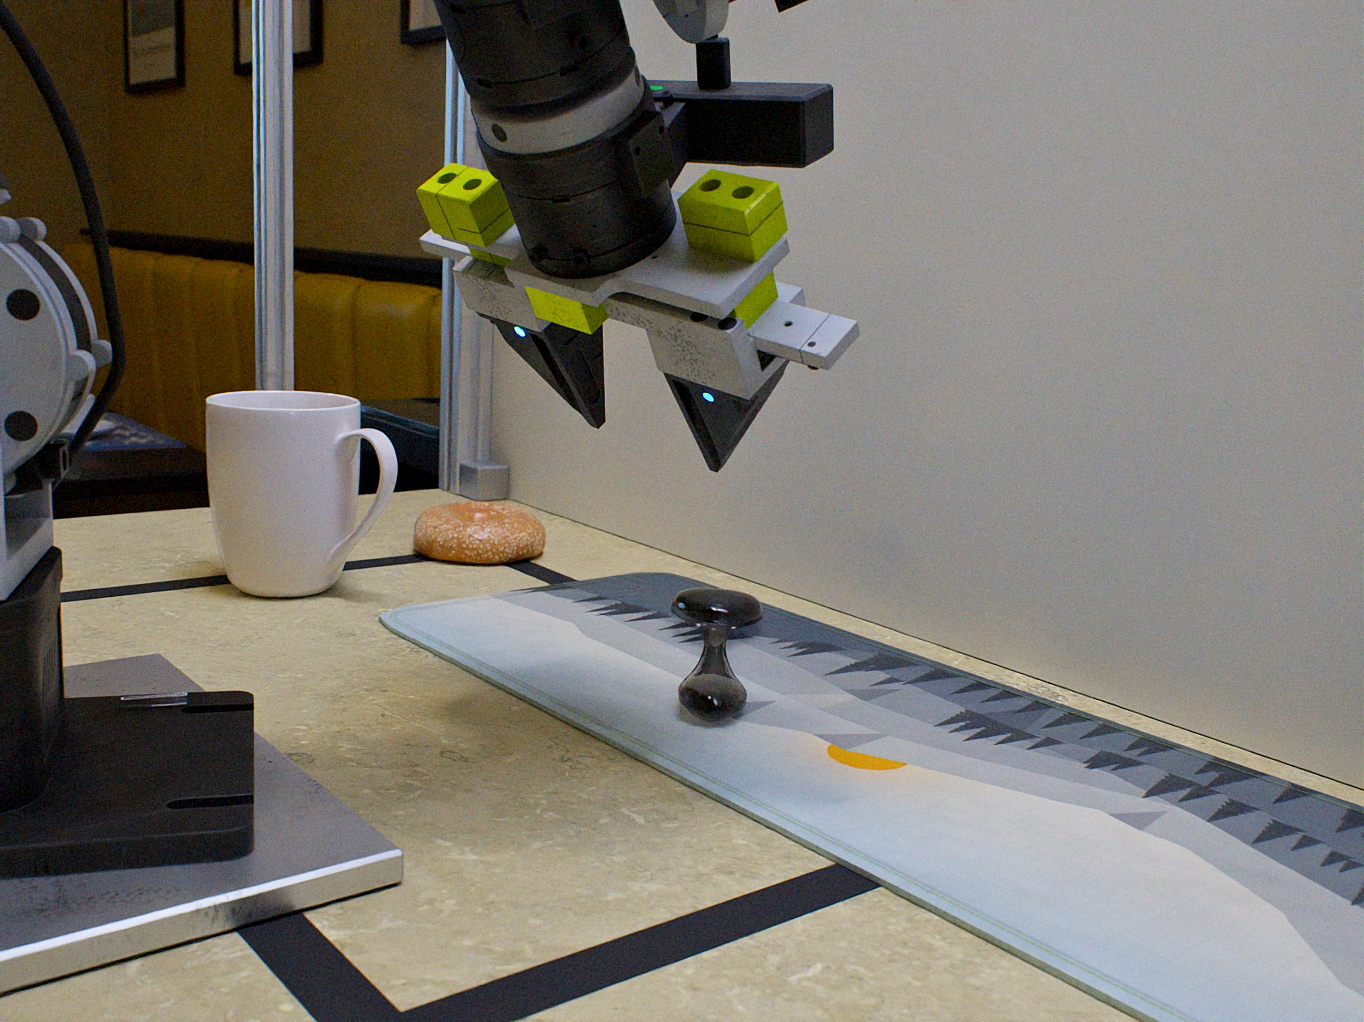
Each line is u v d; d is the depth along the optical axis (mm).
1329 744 549
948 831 474
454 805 480
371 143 2634
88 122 3970
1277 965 394
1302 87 536
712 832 469
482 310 546
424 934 391
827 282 750
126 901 377
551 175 442
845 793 502
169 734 473
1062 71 621
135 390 3520
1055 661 652
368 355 2345
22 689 403
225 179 3276
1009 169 649
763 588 808
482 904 410
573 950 387
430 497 1027
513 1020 350
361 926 394
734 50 794
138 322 3404
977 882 436
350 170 2718
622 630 695
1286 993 379
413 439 1251
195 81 3386
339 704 574
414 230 2521
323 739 534
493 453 1049
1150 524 605
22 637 401
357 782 495
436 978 368
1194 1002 372
